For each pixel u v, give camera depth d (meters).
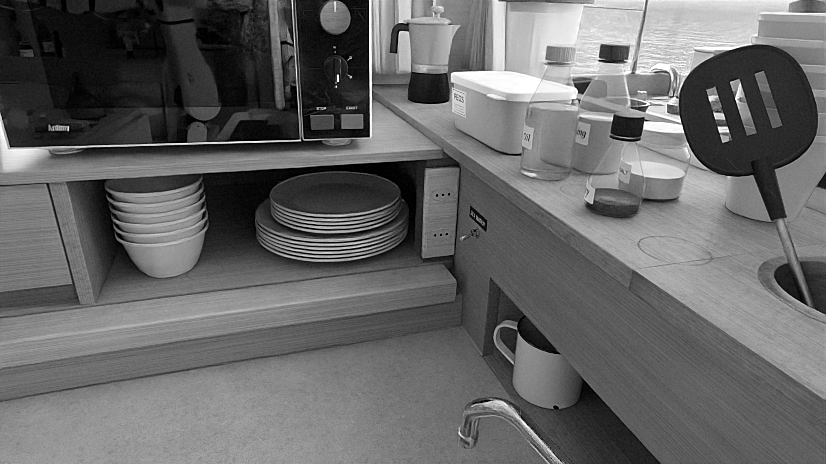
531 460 0.603
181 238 0.741
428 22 0.943
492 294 0.735
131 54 0.639
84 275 0.685
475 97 0.729
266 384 0.708
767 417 0.342
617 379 0.482
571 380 0.662
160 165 0.655
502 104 0.663
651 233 0.467
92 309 0.691
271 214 0.885
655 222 0.490
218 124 0.682
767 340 0.323
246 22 0.643
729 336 0.327
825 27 0.421
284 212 0.815
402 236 0.866
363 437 0.627
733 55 0.449
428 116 0.898
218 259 0.827
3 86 0.613
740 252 0.436
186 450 0.604
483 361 0.764
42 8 0.601
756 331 0.331
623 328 0.467
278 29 0.624
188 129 0.676
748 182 0.492
